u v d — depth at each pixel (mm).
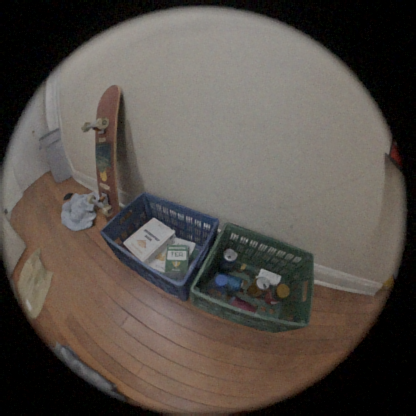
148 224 689
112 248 529
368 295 363
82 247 666
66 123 720
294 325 261
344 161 255
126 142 584
